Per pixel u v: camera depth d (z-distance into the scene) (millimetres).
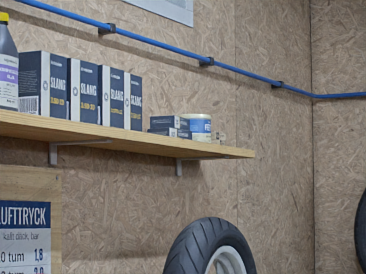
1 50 1853
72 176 2257
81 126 1978
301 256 3553
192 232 2279
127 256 2460
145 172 2562
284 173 3439
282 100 3453
